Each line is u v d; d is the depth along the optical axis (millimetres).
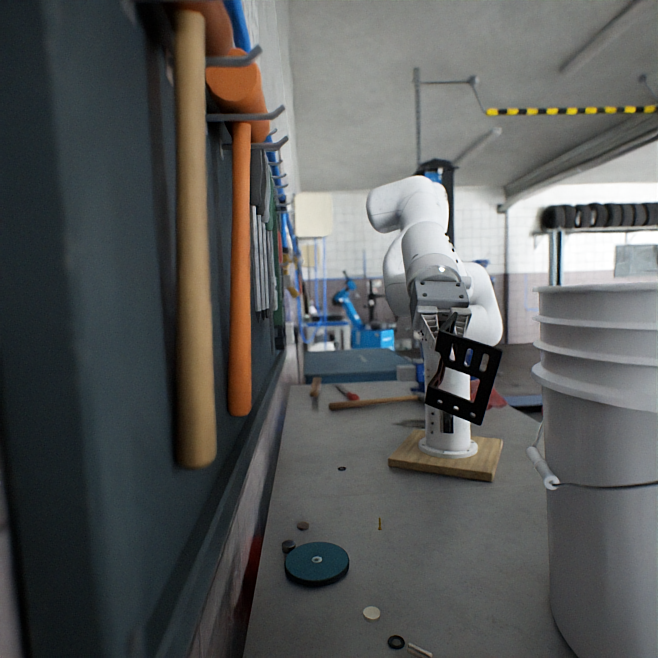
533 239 9591
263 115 381
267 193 688
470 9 3415
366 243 9413
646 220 9157
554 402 430
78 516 141
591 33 3801
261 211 629
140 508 210
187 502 287
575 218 8950
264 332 838
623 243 9703
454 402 507
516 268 9521
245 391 432
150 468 225
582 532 403
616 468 363
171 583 241
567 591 433
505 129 6026
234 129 411
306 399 1532
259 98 384
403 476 864
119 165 202
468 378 918
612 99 5175
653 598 351
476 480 834
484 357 7887
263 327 823
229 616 483
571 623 431
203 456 262
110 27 198
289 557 596
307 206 3644
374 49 3927
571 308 390
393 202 861
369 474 879
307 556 596
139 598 171
